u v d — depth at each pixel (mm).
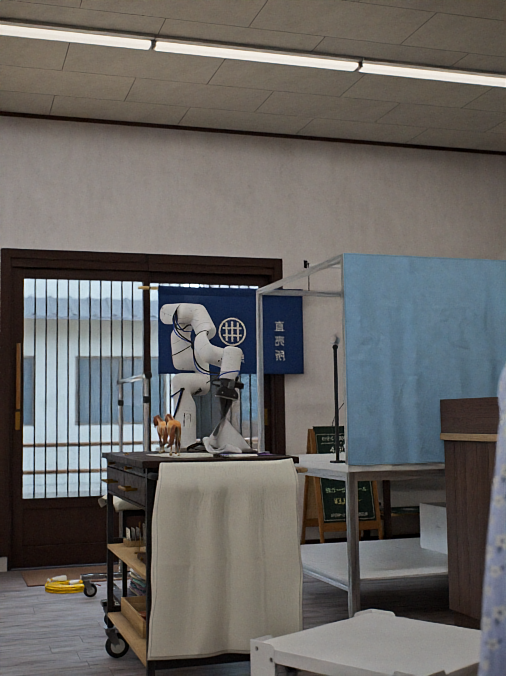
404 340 4501
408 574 4476
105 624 4563
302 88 6115
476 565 4190
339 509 6537
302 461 4907
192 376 4010
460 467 4335
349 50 5491
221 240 6876
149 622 3085
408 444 4466
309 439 6688
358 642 2850
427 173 7438
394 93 6236
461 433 4315
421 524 5383
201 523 3048
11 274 6401
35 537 6331
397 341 4488
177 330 3825
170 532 3006
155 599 2988
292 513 3143
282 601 3118
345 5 4889
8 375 6325
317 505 6496
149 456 3482
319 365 7020
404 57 5611
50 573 6084
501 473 1646
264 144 7044
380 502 6618
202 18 5021
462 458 4319
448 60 5670
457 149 7526
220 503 3077
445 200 7465
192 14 4969
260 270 6942
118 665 3798
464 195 7521
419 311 4540
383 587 5432
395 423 4442
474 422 4202
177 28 5144
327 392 7020
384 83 6046
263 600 3088
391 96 6294
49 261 6485
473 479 4224
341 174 7213
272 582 3111
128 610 3738
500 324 4681
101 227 6619
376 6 4906
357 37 5304
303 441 6929
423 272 4568
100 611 4875
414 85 6091
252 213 6967
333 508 6526
